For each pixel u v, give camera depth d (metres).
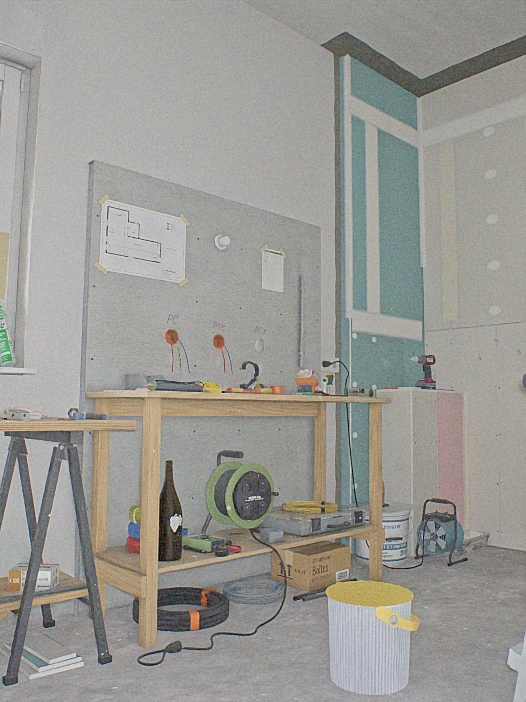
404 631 1.766
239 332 2.969
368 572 3.048
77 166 2.521
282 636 2.171
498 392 3.642
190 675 1.836
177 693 1.715
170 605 2.503
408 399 3.443
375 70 3.890
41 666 1.815
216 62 3.068
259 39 3.286
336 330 3.554
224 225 2.949
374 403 2.970
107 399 2.399
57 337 2.418
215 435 2.830
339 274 3.605
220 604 2.328
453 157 3.976
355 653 1.738
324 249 3.527
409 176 4.059
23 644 1.770
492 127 3.785
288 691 1.737
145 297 2.626
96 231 2.489
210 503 2.596
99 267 2.486
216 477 2.627
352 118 3.686
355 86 3.730
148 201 2.667
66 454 1.898
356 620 1.741
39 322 2.372
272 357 3.105
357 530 2.811
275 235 3.176
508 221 3.669
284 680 1.810
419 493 3.414
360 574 3.010
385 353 3.749
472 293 3.813
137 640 2.112
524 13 3.266
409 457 3.409
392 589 1.889
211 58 3.048
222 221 2.942
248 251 3.042
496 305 3.690
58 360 2.415
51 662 1.837
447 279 3.949
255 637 2.159
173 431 2.678
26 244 2.395
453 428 3.695
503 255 3.679
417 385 3.794
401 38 3.533
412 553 3.347
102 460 2.367
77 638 2.116
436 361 3.966
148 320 2.629
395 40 3.555
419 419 3.458
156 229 2.684
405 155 4.045
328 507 2.820
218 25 3.093
